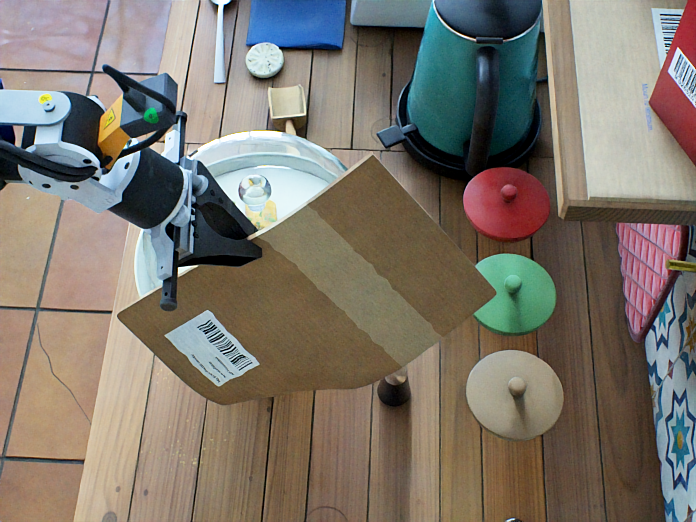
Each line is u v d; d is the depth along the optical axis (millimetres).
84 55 2576
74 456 2023
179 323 915
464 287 939
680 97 638
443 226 1228
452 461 1074
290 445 1084
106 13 2656
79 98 716
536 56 1166
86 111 715
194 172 817
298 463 1073
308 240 858
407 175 1268
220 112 1321
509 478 1064
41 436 2045
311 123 1311
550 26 720
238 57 1370
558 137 669
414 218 876
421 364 1133
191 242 784
